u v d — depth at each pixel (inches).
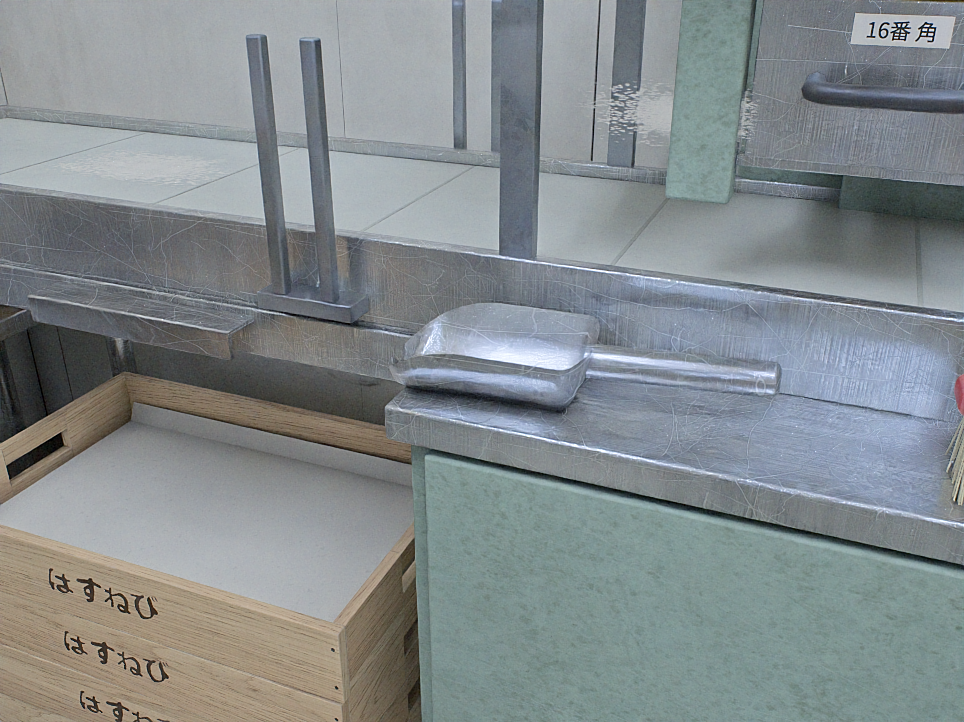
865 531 19.10
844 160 21.14
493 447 21.85
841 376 22.46
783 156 21.61
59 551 33.39
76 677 36.41
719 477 19.90
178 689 34.06
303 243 26.92
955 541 18.45
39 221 30.63
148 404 46.25
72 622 34.96
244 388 56.53
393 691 34.88
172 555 36.62
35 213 30.55
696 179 22.36
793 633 20.79
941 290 23.79
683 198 22.68
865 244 27.12
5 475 40.11
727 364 20.93
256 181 33.35
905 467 20.15
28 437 40.95
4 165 35.38
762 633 21.11
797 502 19.42
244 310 28.51
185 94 49.37
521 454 21.63
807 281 24.35
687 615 21.70
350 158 36.56
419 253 25.57
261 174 25.25
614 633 22.77
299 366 54.13
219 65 47.84
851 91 19.04
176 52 48.51
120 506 39.64
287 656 30.93
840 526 19.27
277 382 55.30
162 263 29.32
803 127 21.18
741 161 22.17
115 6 48.78
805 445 20.98
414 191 32.20
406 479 41.17
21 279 31.76
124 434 45.14
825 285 24.09
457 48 35.23
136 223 29.05
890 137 20.58
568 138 42.36
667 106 22.12
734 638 21.46
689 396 23.11
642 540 21.32
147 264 29.58
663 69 39.53
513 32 22.11
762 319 22.62
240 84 47.82
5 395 57.40
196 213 28.13
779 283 24.21
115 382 45.48
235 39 46.85
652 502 20.98
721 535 20.46
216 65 47.91
